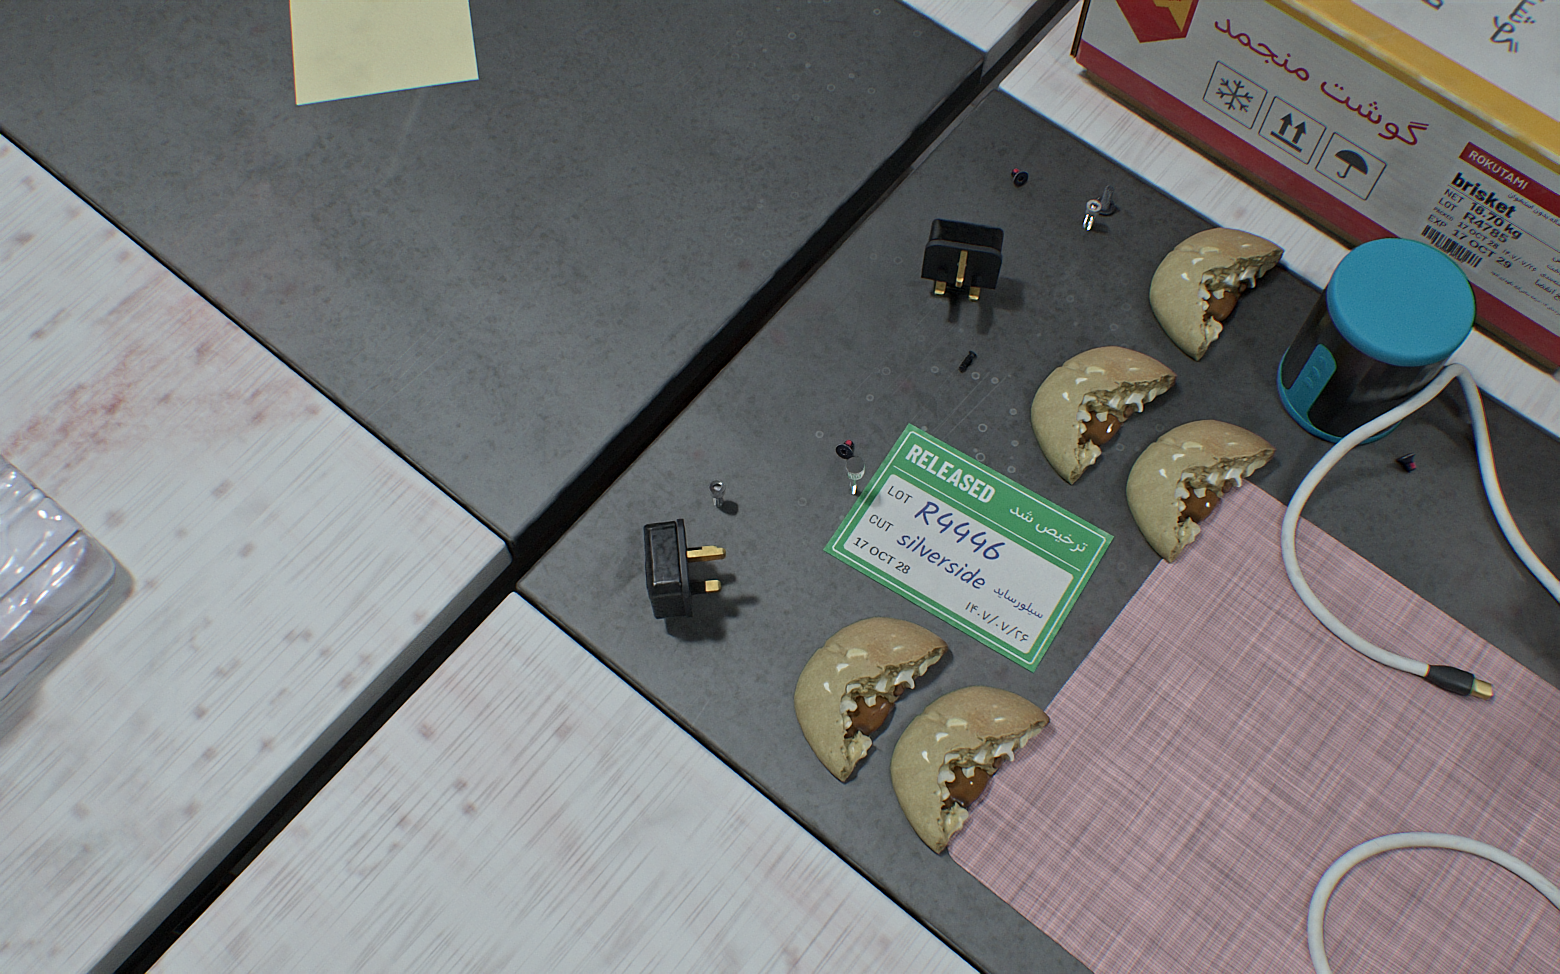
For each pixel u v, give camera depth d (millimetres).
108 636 924
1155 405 991
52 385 997
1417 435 982
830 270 1034
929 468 971
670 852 870
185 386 996
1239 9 947
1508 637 924
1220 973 840
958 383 998
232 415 987
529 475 970
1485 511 959
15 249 1041
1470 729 898
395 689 968
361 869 866
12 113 1090
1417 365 884
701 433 982
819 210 1055
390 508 960
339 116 1089
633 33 1121
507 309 1021
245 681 912
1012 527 954
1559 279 929
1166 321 1004
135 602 933
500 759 892
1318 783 885
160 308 1021
